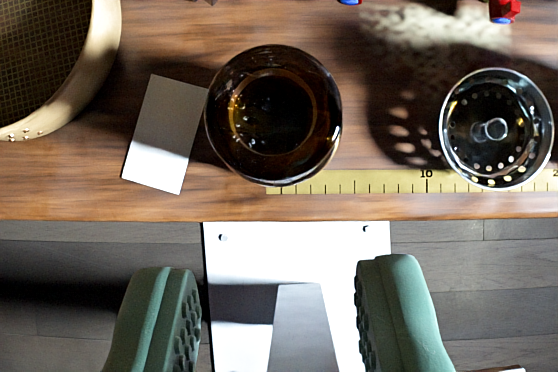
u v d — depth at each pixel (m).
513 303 1.253
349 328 1.246
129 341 0.079
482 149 0.344
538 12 0.355
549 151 0.324
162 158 0.359
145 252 1.266
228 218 0.361
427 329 0.078
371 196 0.358
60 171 0.362
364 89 0.358
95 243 1.268
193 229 1.264
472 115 0.344
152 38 0.360
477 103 0.344
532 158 0.338
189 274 0.097
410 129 0.358
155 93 0.359
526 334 1.253
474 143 0.344
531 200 0.357
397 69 0.357
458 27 0.357
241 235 1.249
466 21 0.356
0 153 0.362
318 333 0.852
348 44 0.358
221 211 0.360
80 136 0.361
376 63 0.358
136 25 0.360
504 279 1.253
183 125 0.359
